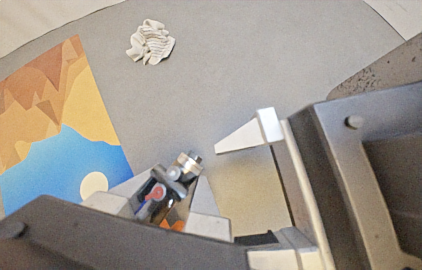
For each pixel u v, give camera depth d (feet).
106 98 0.885
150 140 0.805
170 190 0.220
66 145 0.801
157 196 0.216
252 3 1.124
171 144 0.797
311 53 0.970
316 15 1.086
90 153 0.786
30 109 0.875
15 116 0.863
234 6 1.113
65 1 0.962
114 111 0.859
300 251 0.165
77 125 0.835
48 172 0.757
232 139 0.226
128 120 0.841
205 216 0.176
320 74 0.919
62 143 0.804
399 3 0.960
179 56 0.969
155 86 0.904
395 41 1.020
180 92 0.889
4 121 0.855
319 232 0.166
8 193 0.721
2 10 0.778
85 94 0.896
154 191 0.221
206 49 0.983
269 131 0.206
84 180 0.744
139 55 0.936
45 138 0.815
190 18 1.076
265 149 0.784
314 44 0.994
